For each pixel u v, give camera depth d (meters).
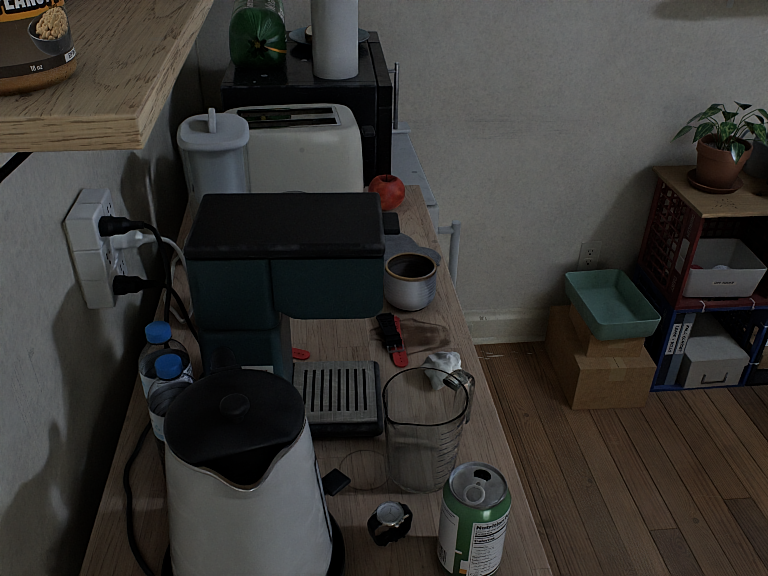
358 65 1.497
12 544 0.660
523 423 2.159
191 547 0.595
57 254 0.807
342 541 0.714
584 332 2.180
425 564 0.719
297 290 0.737
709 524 1.854
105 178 1.007
